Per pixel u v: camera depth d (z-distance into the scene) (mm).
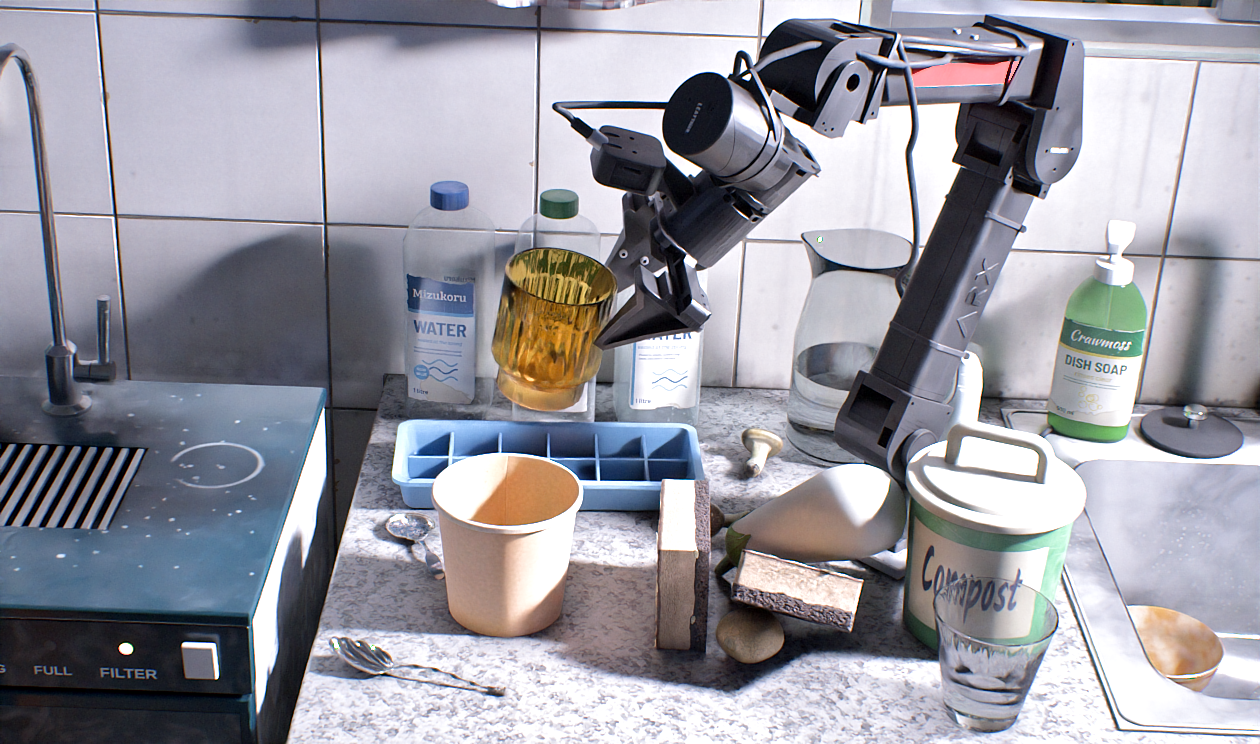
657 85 1719
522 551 1415
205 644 1336
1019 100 1471
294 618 1541
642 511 1637
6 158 1762
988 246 1491
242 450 1543
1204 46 1722
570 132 1741
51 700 1368
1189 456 1757
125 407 1603
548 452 1669
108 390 1631
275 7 1692
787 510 1474
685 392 1749
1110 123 1728
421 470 1659
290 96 1729
